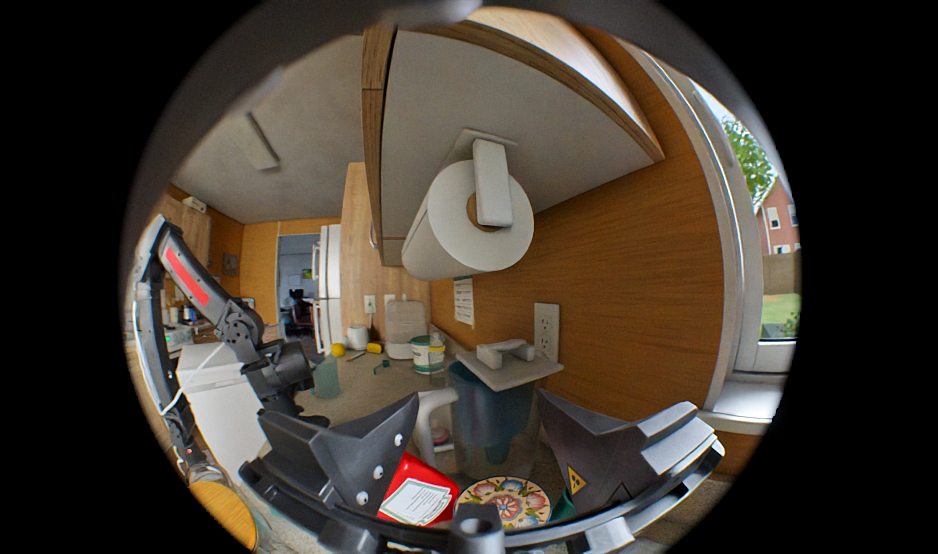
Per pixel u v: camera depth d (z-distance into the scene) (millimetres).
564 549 70
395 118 137
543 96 111
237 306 172
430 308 1385
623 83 138
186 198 716
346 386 604
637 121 110
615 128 126
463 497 142
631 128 118
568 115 127
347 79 688
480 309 673
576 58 84
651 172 167
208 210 1264
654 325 182
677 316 151
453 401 220
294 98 664
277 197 1828
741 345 78
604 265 261
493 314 591
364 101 111
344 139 1236
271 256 2489
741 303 89
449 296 990
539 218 396
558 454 68
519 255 196
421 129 157
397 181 254
